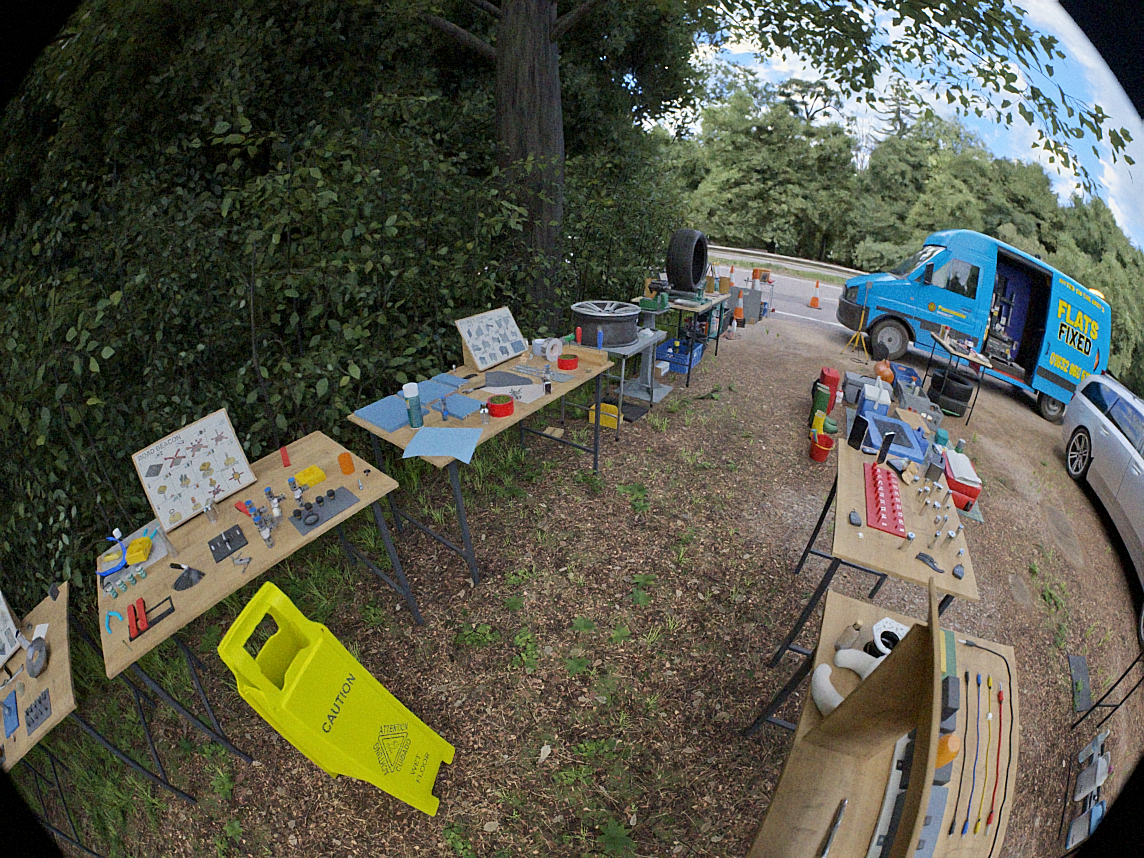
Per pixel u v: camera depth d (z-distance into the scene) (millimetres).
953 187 16347
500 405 1684
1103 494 1474
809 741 535
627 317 2729
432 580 1855
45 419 651
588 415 3416
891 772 421
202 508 1062
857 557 951
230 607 1452
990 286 3706
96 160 1256
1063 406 3261
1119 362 9390
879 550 962
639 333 3065
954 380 3760
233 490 1175
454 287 2791
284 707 568
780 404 3665
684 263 3482
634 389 3887
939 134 19438
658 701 1321
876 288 4984
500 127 2872
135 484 1358
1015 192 16397
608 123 5301
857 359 5209
